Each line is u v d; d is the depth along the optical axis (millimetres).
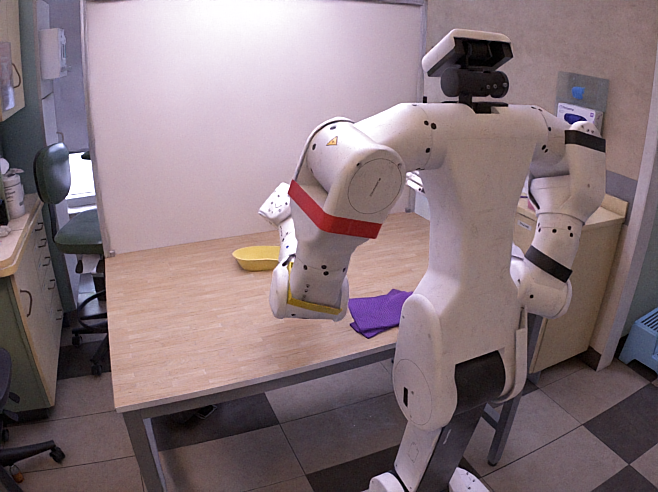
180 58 1505
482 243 757
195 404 1042
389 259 1665
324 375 1167
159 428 1918
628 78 1866
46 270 2226
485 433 1926
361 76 1798
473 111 709
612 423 1910
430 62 742
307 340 1213
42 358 1808
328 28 1673
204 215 1749
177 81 1530
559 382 2217
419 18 1801
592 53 2022
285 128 1754
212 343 1187
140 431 1008
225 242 1774
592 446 1795
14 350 1677
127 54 1427
